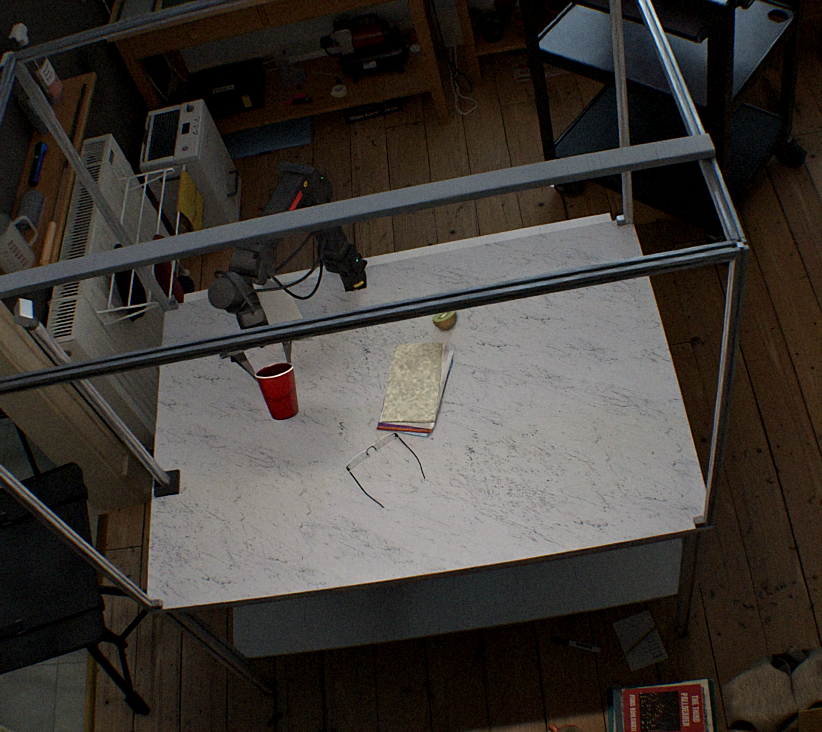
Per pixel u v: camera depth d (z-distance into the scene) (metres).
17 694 2.832
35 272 1.469
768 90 3.642
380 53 3.768
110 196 2.947
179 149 3.353
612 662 2.579
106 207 2.238
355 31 3.697
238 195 3.763
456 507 2.102
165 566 2.150
